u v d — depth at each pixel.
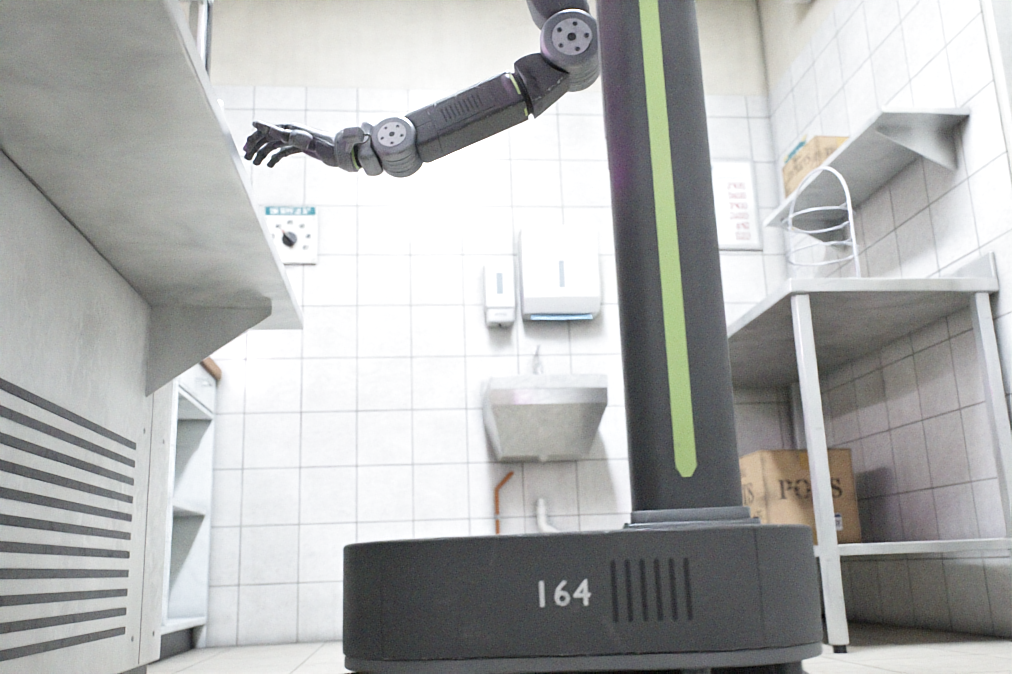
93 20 0.852
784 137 3.835
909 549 2.293
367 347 3.565
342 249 3.648
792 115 3.754
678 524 0.892
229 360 3.498
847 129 3.292
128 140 1.085
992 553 2.502
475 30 3.946
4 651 1.093
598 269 3.604
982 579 2.546
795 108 3.725
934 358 2.767
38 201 1.212
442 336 3.606
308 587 3.334
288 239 3.610
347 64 3.846
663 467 0.917
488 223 3.737
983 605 2.543
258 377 3.494
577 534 0.806
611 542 0.800
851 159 2.843
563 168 3.829
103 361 1.468
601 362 3.648
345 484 3.434
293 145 1.391
